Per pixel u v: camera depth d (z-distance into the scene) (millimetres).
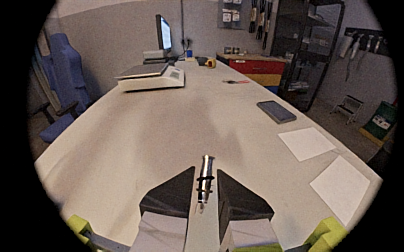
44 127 1239
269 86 1466
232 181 83
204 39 1439
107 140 214
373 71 1288
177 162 187
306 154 196
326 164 171
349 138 1305
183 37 1369
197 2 1184
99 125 253
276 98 424
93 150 185
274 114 310
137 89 434
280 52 1747
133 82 415
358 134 1358
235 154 206
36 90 1203
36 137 1020
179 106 353
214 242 94
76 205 97
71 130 223
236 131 261
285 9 1381
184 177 80
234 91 469
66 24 863
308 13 1058
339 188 127
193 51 1490
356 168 150
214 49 1536
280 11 1389
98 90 1412
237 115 318
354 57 1534
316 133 248
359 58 1451
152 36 1273
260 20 1353
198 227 108
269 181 158
